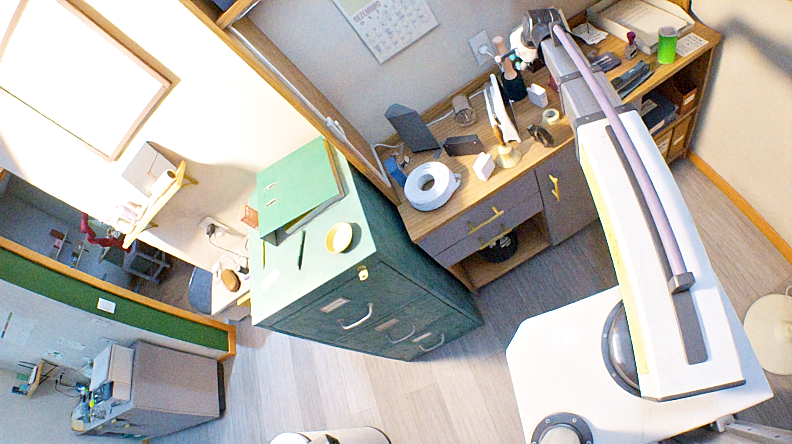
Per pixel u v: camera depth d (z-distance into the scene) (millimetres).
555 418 373
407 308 1099
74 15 595
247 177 1231
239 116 1034
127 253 3609
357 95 1112
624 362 326
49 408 1917
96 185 1011
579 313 428
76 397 2196
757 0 532
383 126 1243
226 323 2651
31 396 1832
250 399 2105
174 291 3508
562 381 398
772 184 804
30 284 1269
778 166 745
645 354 258
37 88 679
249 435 1954
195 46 815
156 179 1054
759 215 929
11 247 1235
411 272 936
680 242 269
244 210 1039
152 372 1835
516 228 1579
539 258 1537
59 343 1678
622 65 893
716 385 195
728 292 956
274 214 981
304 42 917
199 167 1126
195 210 1266
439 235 1076
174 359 2049
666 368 230
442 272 1322
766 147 768
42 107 725
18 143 766
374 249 790
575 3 1007
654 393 232
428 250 1126
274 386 2048
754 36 607
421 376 1580
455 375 1492
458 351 1544
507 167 976
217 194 1244
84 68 711
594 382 372
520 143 993
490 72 1159
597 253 1381
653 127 1039
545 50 516
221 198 1265
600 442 329
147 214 1057
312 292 849
